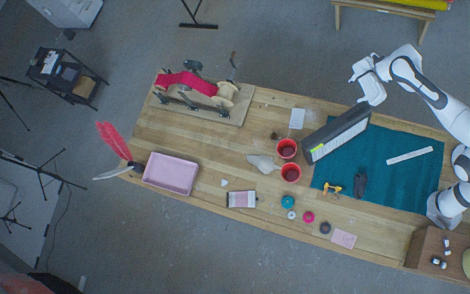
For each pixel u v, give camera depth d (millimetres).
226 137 1928
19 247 3314
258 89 1960
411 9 2305
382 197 1579
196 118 2023
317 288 2361
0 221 3524
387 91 2638
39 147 3635
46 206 3344
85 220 3136
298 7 3141
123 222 3002
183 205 2878
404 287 2161
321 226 1614
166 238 2834
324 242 1603
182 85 1823
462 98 2412
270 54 3069
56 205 3304
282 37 3087
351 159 1683
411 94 2566
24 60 4291
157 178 1977
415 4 2254
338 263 2372
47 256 3158
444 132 1564
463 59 2494
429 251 1198
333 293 2314
